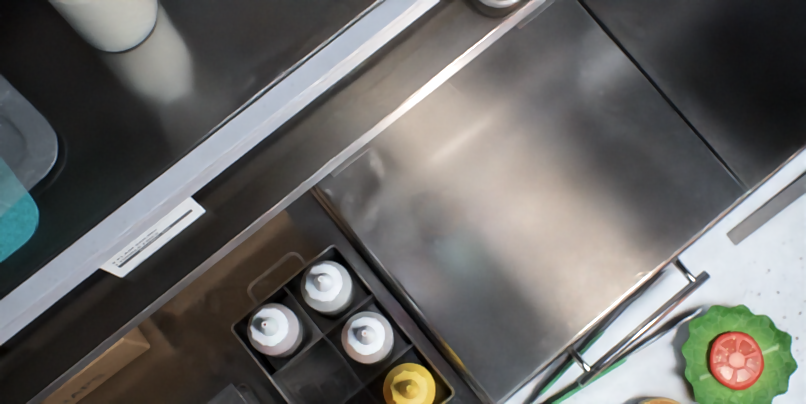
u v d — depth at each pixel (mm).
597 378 1304
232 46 744
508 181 1263
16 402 1008
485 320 1235
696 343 1310
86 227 723
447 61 1065
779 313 1339
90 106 737
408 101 1061
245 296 1360
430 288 1241
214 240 1034
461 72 1286
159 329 1354
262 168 1046
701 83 1283
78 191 727
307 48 744
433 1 775
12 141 733
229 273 1366
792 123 1274
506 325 1234
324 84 759
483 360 1227
